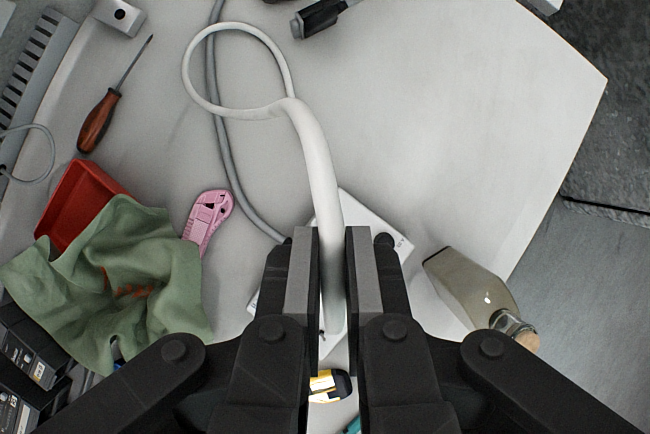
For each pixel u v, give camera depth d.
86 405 0.059
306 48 0.391
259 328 0.076
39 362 0.341
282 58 0.385
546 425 0.053
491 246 0.415
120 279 0.374
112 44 0.387
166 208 0.409
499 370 0.065
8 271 0.324
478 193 0.408
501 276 0.419
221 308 0.421
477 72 0.393
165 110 0.397
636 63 0.601
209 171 0.404
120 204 0.351
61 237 0.409
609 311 1.265
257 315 0.088
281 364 0.070
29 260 0.333
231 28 0.380
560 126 0.400
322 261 0.109
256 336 0.076
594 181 0.947
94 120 0.372
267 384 0.066
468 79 0.394
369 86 0.395
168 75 0.393
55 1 0.303
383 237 0.363
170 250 0.362
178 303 0.358
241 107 0.397
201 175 0.405
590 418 0.053
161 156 0.402
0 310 0.348
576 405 0.055
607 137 0.808
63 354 0.371
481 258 0.416
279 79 0.394
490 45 0.390
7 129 0.309
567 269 1.242
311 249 0.102
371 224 0.375
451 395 0.070
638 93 0.635
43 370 0.342
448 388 0.069
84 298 0.396
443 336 0.426
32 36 0.299
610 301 1.260
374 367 0.068
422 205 0.409
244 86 0.395
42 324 0.366
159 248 0.366
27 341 0.345
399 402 0.061
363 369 0.077
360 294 0.087
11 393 0.346
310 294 0.088
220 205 0.397
